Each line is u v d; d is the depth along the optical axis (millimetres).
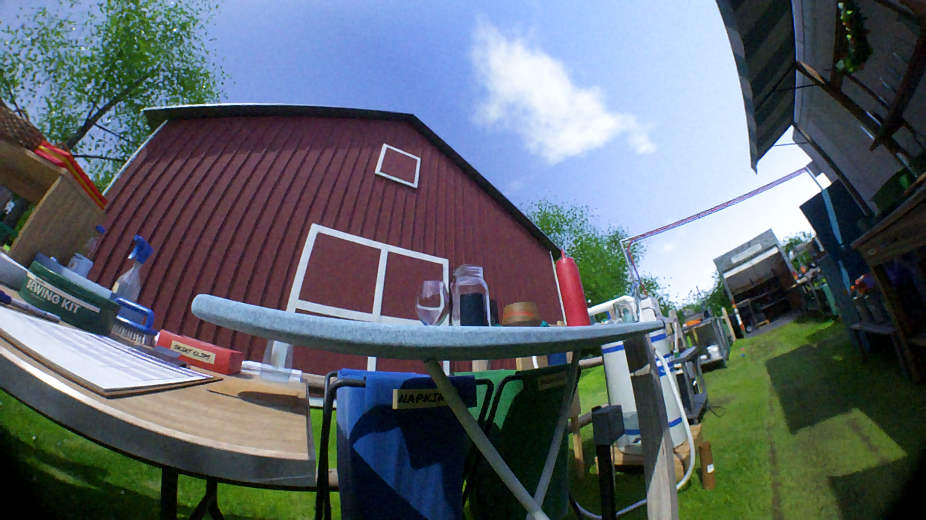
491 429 645
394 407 435
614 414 583
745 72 796
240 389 225
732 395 1248
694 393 1436
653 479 442
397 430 439
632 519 460
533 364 1178
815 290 1708
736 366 1995
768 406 746
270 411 180
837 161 797
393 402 440
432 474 413
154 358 175
